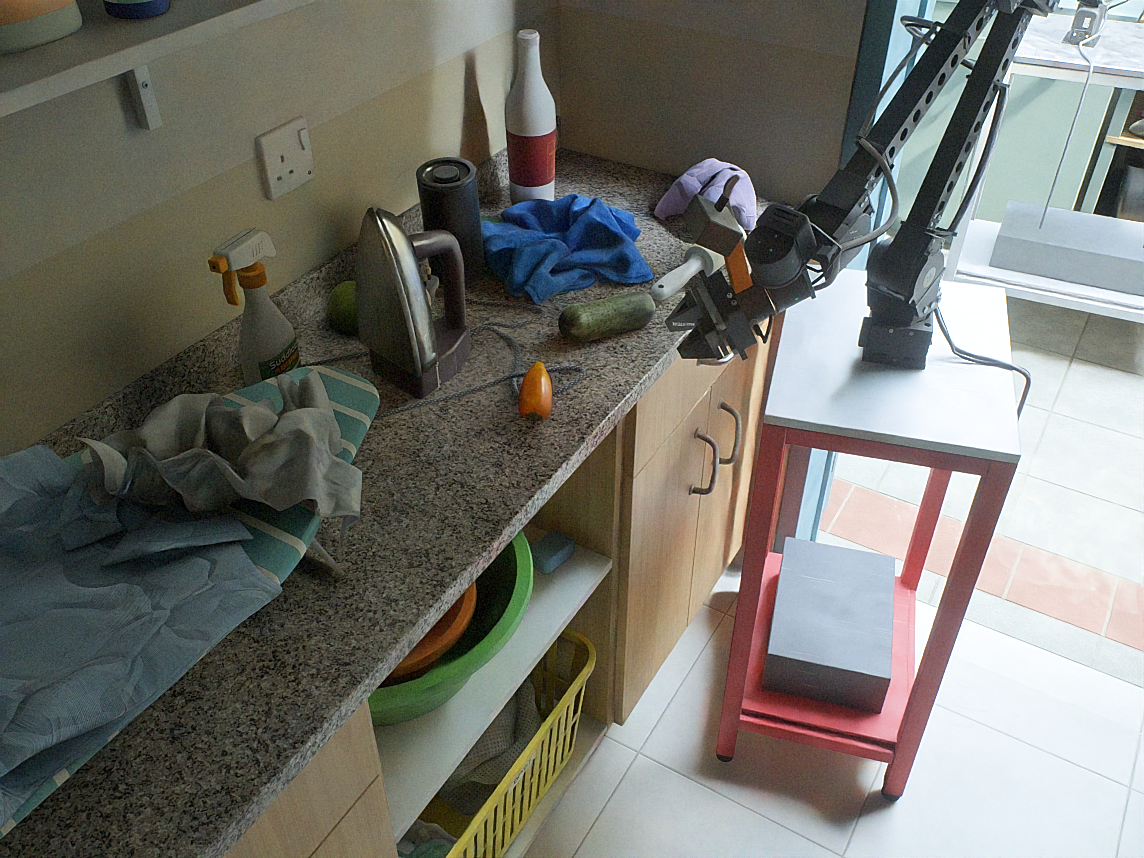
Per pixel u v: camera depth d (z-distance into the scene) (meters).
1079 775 1.935
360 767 1.088
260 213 1.357
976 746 1.981
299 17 1.308
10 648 0.848
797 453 2.087
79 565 0.930
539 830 1.749
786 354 1.551
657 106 1.820
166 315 1.276
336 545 1.129
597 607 1.716
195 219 1.267
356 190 1.505
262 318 1.257
